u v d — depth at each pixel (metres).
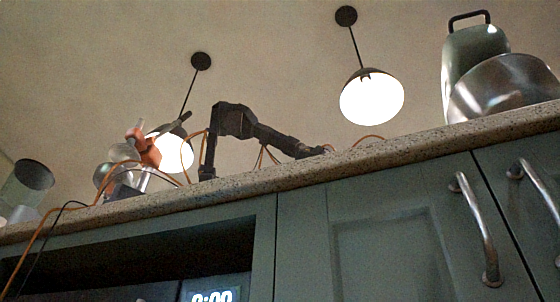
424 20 1.922
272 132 0.996
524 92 0.560
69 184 2.935
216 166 2.721
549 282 0.327
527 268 0.349
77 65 2.182
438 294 0.366
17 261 0.676
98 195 0.687
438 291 0.369
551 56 2.006
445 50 0.760
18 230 0.675
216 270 0.714
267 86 2.250
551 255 0.344
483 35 0.705
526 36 1.937
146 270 0.730
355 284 0.407
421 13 1.897
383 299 0.379
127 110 2.406
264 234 0.500
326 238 0.459
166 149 1.564
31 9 1.935
